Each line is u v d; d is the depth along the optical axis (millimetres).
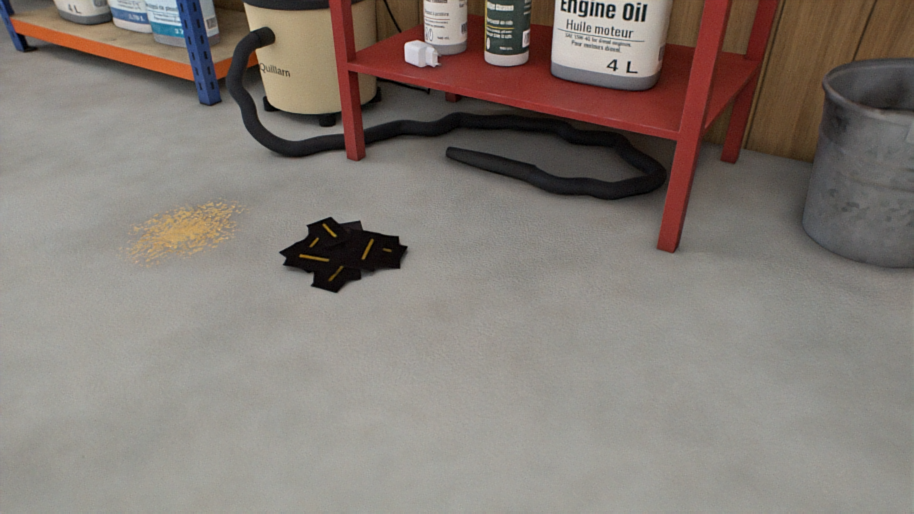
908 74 1158
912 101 1170
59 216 1285
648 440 822
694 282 1082
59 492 776
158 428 850
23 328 1015
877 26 1245
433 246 1180
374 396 887
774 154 1444
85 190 1368
